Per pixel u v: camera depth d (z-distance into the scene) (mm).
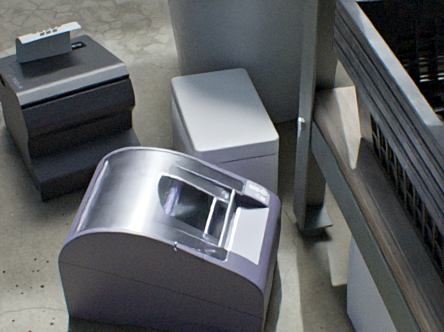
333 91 909
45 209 1060
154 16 1436
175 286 844
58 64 1080
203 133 1006
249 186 913
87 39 1162
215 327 880
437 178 601
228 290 834
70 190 1077
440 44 808
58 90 1016
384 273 734
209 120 1026
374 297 823
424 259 712
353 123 864
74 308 905
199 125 1018
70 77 1029
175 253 816
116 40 1376
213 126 1017
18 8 1474
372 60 698
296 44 1095
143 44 1364
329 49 885
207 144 990
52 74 1047
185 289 844
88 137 1084
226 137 1000
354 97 900
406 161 658
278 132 1178
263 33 1073
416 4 771
